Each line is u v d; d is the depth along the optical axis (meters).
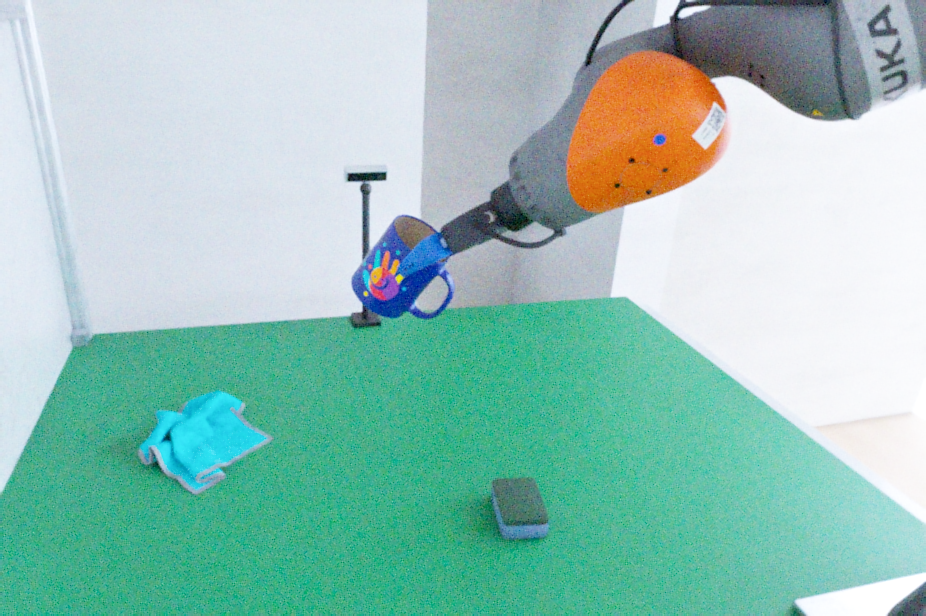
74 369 1.279
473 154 2.737
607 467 1.081
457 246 0.701
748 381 1.374
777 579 0.880
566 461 1.091
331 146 1.799
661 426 1.199
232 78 1.660
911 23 0.489
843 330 2.640
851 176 2.336
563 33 2.407
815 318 2.567
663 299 2.310
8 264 1.045
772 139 2.175
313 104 1.741
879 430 2.827
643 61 0.589
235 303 1.896
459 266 2.925
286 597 0.812
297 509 0.955
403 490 1.005
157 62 1.597
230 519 0.930
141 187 1.699
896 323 2.715
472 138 2.708
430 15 2.469
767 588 0.864
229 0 1.590
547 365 1.388
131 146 1.654
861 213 2.419
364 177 1.390
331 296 1.974
